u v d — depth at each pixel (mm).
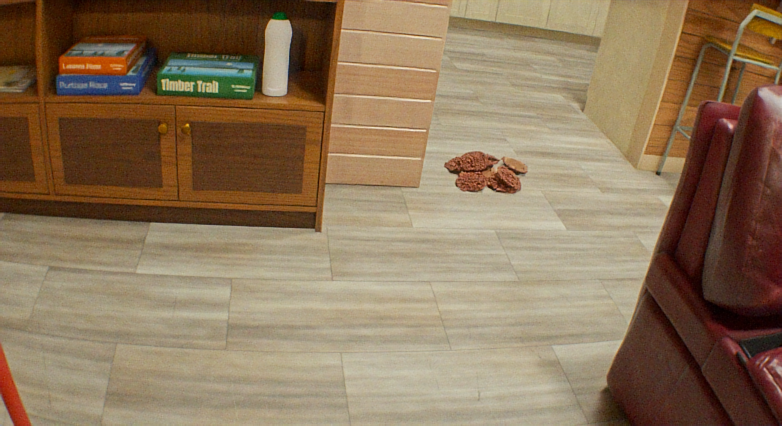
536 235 2239
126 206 1862
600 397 1550
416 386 1505
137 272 1682
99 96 1643
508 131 3068
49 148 1684
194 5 1863
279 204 1954
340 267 1890
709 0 2523
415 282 1885
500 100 3454
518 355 1662
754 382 953
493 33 4848
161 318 1542
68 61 1587
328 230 2056
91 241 1757
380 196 2308
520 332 1750
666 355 1295
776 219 1014
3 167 1659
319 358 1535
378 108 2206
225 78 1720
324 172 1924
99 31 1823
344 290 1795
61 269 1607
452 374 1562
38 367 1256
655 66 2767
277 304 1689
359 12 2009
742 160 1067
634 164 2943
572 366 1649
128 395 1283
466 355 1634
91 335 1417
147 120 1711
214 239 1899
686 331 1217
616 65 3152
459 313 1787
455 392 1506
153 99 1688
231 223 1975
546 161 2827
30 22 1726
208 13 1889
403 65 2139
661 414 1279
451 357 1618
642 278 2090
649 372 1355
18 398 574
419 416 1418
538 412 1480
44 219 1794
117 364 1358
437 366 1580
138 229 1865
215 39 1940
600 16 4924
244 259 1839
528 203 2443
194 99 1718
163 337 1482
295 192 1939
